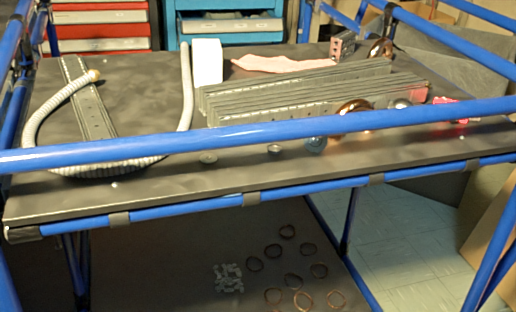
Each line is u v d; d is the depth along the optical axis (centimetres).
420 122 64.2
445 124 77.3
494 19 110.5
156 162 63.2
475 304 97.3
